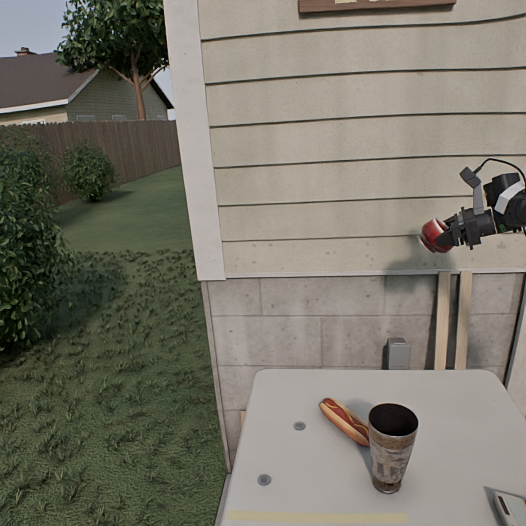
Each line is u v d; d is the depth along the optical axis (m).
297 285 1.268
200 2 1.006
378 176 1.118
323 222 1.181
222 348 1.386
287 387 0.943
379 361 1.337
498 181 0.792
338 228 1.181
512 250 1.151
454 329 1.265
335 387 0.932
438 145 1.068
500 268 1.165
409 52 0.994
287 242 1.221
